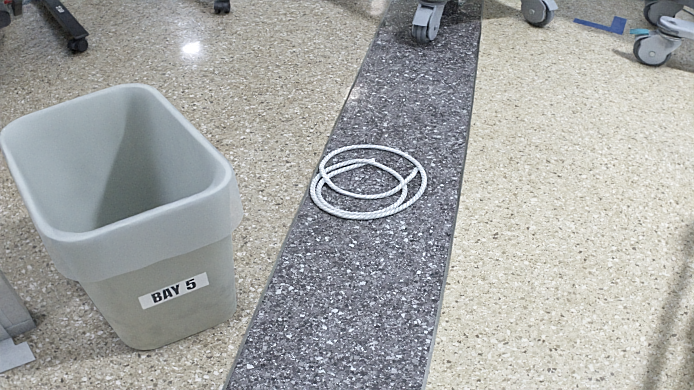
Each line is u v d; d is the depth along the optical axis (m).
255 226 1.344
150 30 2.042
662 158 1.530
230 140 1.567
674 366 1.058
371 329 1.146
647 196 1.418
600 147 1.558
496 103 1.697
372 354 1.105
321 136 1.578
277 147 1.545
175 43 1.962
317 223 1.351
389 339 1.129
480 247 1.299
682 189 1.439
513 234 1.327
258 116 1.643
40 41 2.028
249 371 1.076
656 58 1.855
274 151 1.533
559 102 1.710
